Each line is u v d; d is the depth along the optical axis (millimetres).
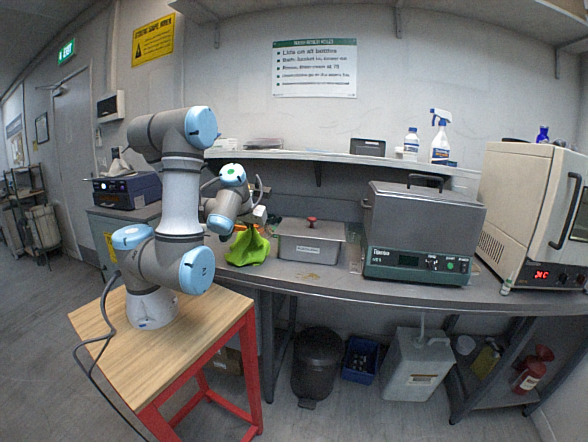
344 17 809
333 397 1005
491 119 761
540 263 432
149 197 1153
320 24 852
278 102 1045
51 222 1865
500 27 575
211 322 452
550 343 651
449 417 766
